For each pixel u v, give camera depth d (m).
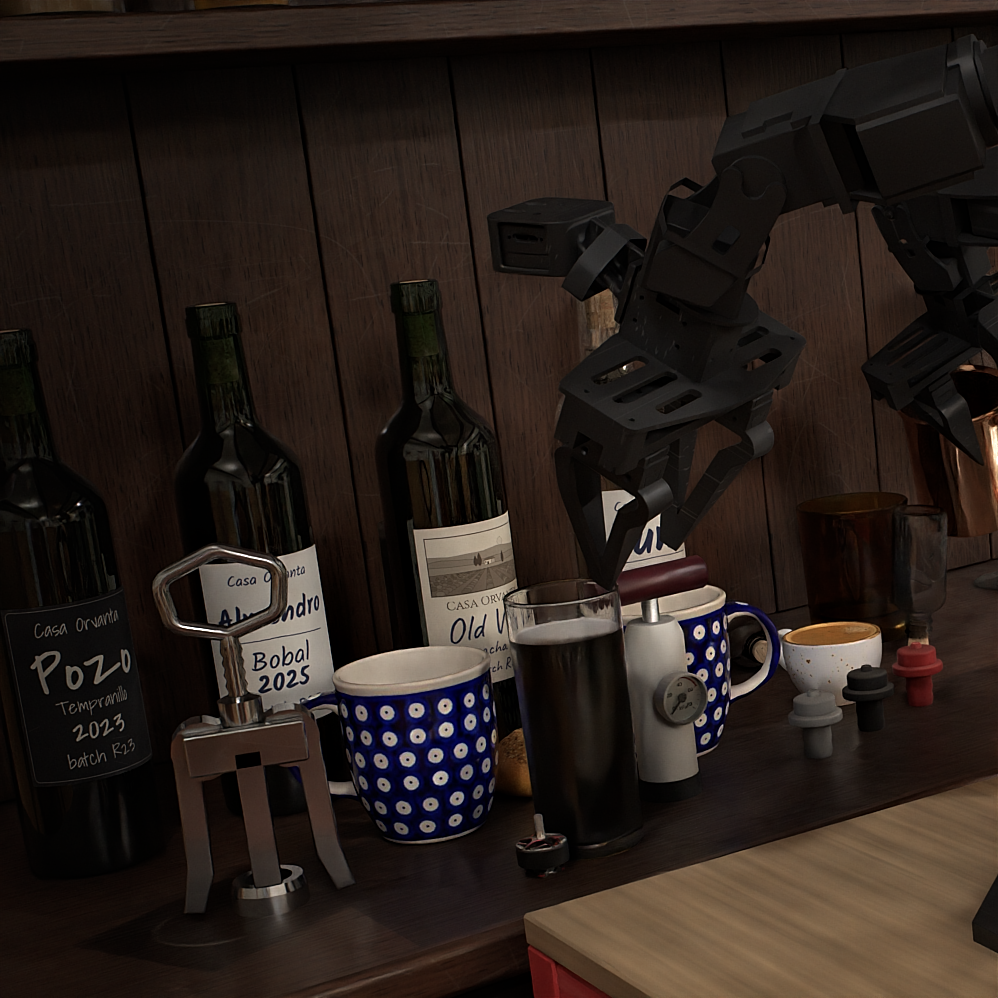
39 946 1.103
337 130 1.434
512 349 1.534
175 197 1.375
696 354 0.965
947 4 1.495
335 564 1.475
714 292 0.935
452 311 1.502
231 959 1.063
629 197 1.575
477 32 1.285
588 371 0.947
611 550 0.994
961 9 1.503
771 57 1.632
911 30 1.708
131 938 1.104
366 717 1.184
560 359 1.559
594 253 0.971
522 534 1.560
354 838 1.235
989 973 0.928
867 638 1.411
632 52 1.560
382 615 1.502
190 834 1.112
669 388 0.960
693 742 1.259
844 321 1.708
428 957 1.052
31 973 1.066
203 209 1.387
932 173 0.881
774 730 1.382
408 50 1.341
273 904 1.119
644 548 1.402
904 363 1.484
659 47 1.573
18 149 1.313
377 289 1.466
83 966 1.070
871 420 1.738
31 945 1.106
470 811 1.214
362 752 1.193
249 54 1.226
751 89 1.625
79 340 1.351
